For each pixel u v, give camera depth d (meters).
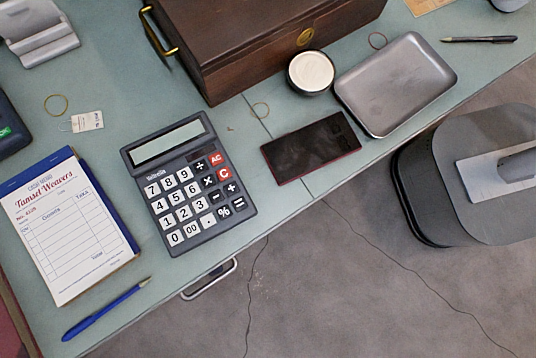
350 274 1.181
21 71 0.486
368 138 0.484
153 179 0.439
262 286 1.161
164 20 0.426
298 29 0.420
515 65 0.521
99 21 0.509
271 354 1.114
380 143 0.483
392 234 1.219
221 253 0.439
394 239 1.215
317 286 1.168
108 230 0.430
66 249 0.423
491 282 1.194
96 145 0.465
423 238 1.186
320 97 0.495
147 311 0.421
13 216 0.429
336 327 1.140
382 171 1.271
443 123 0.998
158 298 0.424
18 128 0.438
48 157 0.446
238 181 0.443
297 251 1.192
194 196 0.436
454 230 0.985
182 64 0.498
